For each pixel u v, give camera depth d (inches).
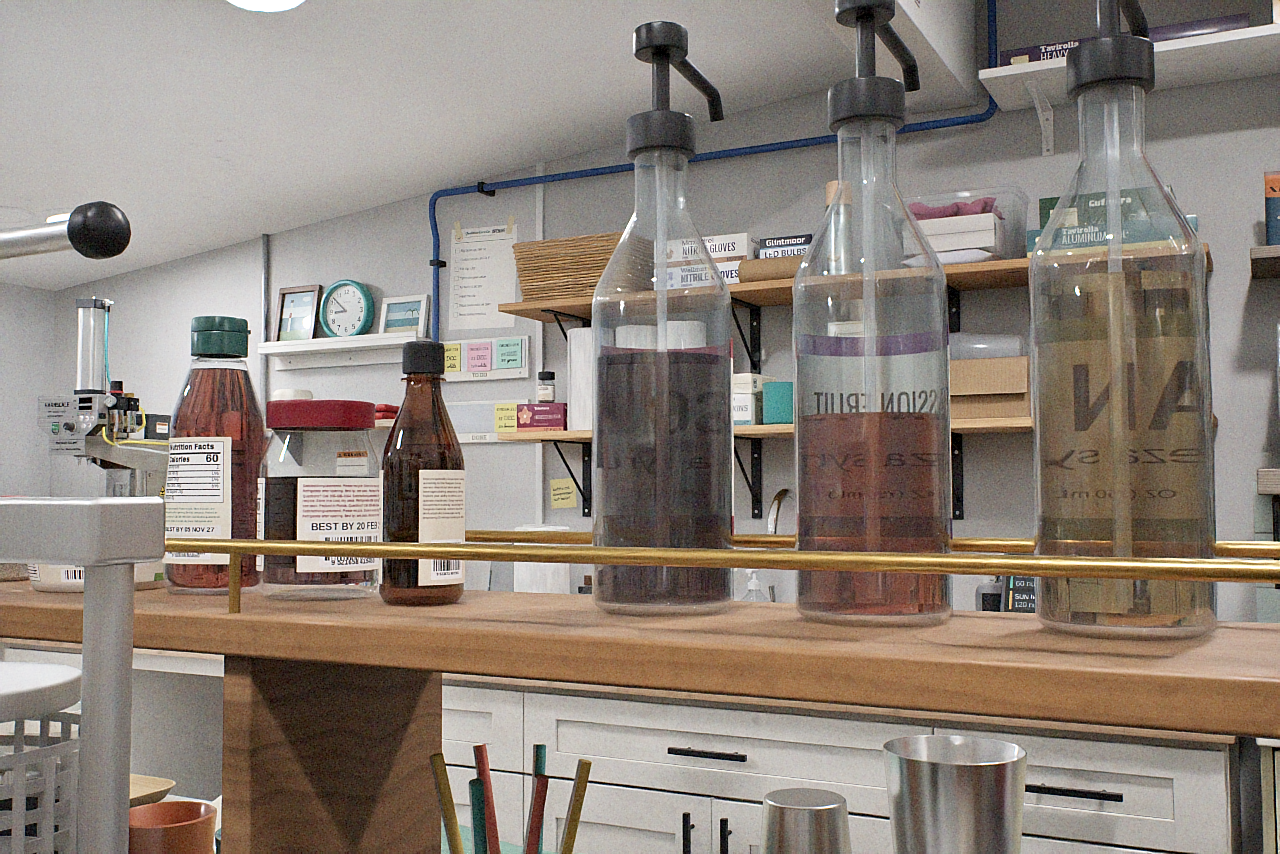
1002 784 30.10
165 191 127.32
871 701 19.01
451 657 22.66
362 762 28.40
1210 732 16.85
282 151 118.65
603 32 98.19
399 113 111.57
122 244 18.65
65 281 159.53
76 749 19.47
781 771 88.58
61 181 121.38
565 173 125.32
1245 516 97.24
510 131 118.91
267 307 146.24
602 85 109.33
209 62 97.02
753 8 96.29
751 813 89.18
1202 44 90.32
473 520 131.08
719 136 120.08
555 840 96.61
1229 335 98.43
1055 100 103.08
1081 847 78.78
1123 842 77.66
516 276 130.16
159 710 126.88
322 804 27.18
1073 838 79.04
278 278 145.67
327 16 90.93
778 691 19.71
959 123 107.10
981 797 29.95
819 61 108.39
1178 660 18.02
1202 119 100.17
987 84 98.97
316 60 98.49
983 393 98.50
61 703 19.61
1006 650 19.20
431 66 101.75
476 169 129.45
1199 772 75.87
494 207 131.91
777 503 103.88
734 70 108.67
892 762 31.17
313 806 26.92
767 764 89.10
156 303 154.93
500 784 99.15
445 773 27.75
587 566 124.39
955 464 107.69
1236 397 97.97
